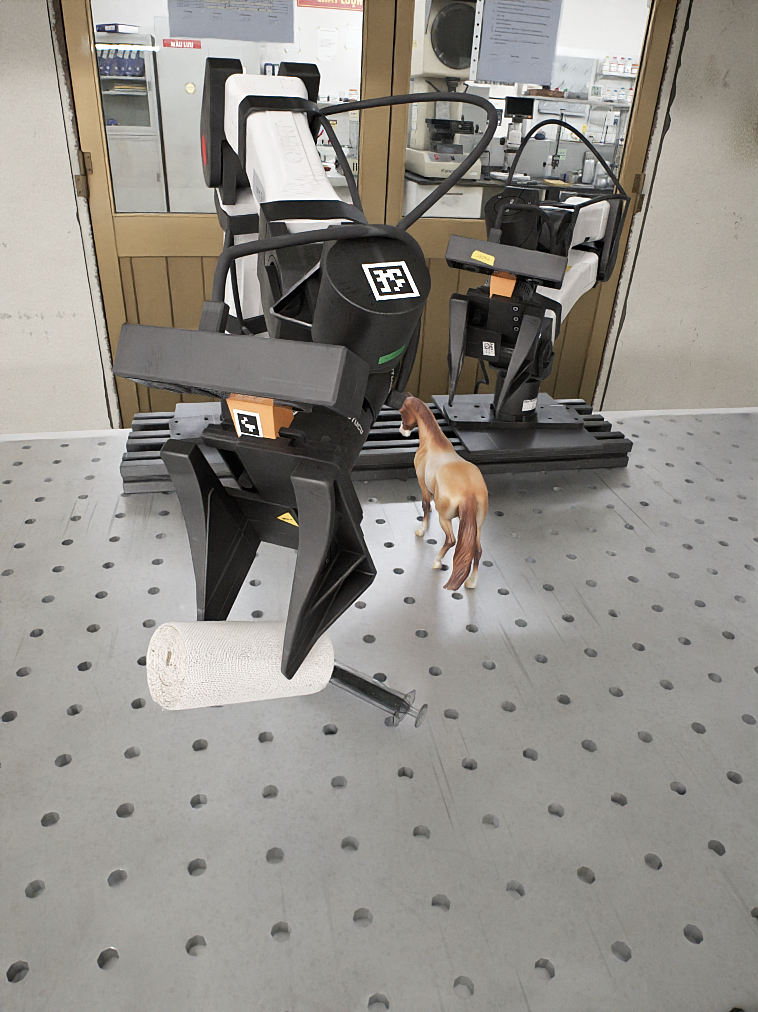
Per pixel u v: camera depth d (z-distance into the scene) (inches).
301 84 20.51
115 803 18.30
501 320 28.96
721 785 19.77
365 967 15.06
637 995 14.74
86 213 65.99
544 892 16.78
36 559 27.68
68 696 21.49
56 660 22.83
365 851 17.53
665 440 41.38
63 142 62.17
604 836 18.20
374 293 13.17
